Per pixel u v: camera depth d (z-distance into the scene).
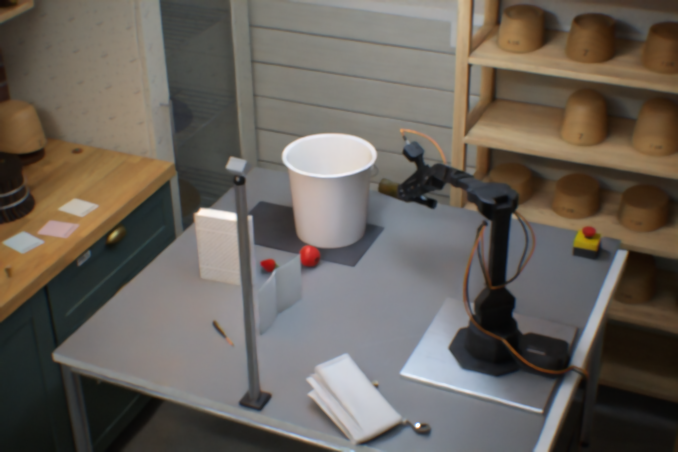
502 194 2.539
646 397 3.819
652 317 3.561
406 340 2.815
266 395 2.615
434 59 3.786
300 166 3.282
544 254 3.164
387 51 3.848
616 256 3.152
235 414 2.609
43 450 3.180
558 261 3.130
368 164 3.106
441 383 2.637
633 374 3.744
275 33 4.005
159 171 3.461
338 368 2.603
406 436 2.496
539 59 3.327
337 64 3.959
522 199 3.664
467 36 3.323
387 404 2.526
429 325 2.870
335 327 2.871
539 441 2.477
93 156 3.564
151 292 3.033
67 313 3.155
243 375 2.703
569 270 3.087
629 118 3.594
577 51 3.297
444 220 3.346
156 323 2.903
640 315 3.572
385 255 3.177
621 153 3.375
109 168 3.487
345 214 3.150
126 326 2.894
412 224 3.329
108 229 3.224
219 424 3.741
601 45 3.278
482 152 3.840
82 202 3.292
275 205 3.443
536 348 2.662
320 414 2.569
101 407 3.437
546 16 3.547
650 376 3.733
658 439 3.630
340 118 4.065
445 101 3.847
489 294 2.637
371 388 2.558
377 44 3.852
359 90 3.972
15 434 3.035
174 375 2.708
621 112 3.595
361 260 3.156
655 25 3.285
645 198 3.522
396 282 3.052
